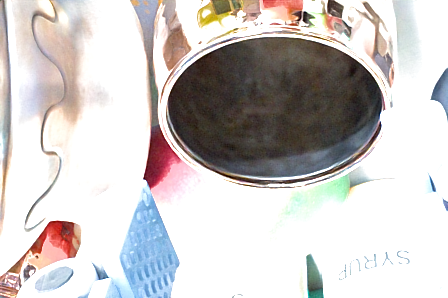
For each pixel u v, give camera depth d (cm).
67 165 29.0
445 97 29.4
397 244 41.3
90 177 30.0
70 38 29.3
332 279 42.7
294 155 31.8
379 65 26.4
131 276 16.1
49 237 39.6
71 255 40.5
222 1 25.3
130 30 30.1
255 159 31.7
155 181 36.4
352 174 44.8
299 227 36.6
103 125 29.4
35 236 29.4
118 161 29.9
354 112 31.7
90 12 30.7
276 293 45.2
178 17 26.8
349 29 25.5
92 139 29.4
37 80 26.3
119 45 29.9
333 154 30.7
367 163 44.0
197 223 35.7
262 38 35.6
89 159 29.6
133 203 17.7
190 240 36.0
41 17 27.4
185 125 30.9
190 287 38.0
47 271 15.8
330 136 31.8
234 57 35.0
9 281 37.6
